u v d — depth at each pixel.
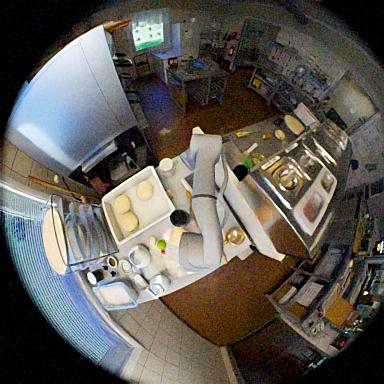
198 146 0.246
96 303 0.278
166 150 1.710
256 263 1.355
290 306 0.733
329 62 0.631
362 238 0.696
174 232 0.552
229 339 0.828
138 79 2.406
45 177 0.316
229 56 2.522
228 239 0.532
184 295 1.118
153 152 1.677
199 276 0.531
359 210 0.870
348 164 0.425
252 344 0.743
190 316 0.995
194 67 1.303
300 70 1.234
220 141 0.249
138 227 0.570
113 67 0.297
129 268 0.477
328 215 0.287
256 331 0.884
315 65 0.957
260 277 1.288
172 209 0.558
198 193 0.183
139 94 0.757
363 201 0.920
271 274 1.309
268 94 2.288
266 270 1.327
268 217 0.386
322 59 0.710
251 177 0.371
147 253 0.506
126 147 0.930
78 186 0.782
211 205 0.176
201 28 1.534
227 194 0.631
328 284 0.663
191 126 1.904
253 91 2.623
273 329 0.889
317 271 0.896
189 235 0.191
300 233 0.272
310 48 0.711
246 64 3.110
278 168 0.386
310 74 1.187
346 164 0.417
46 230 0.163
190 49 1.913
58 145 0.343
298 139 0.503
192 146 0.245
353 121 2.206
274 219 0.356
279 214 0.321
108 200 0.555
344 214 1.173
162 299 1.038
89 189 0.979
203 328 0.919
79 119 0.384
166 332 0.547
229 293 1.184
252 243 0.703
